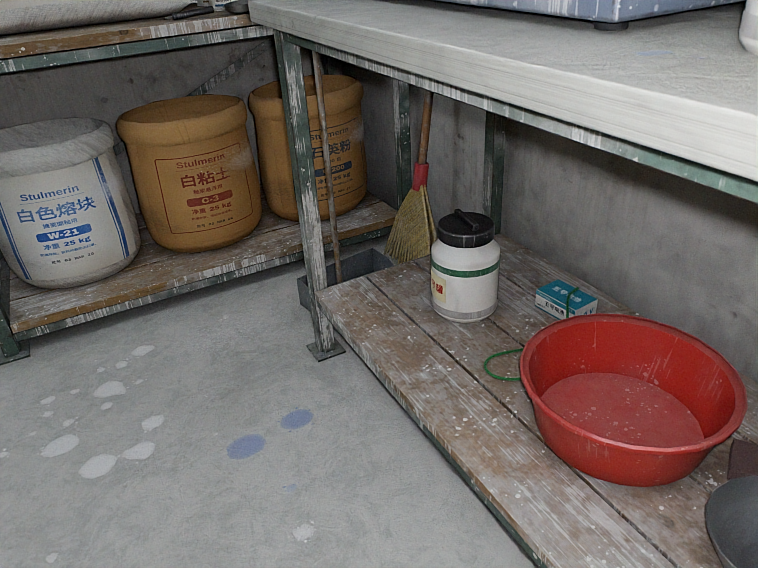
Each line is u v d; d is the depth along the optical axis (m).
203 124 1.705
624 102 0.452
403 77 0.814
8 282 1.883
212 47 2.108
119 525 1.163
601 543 0.846
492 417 1.070
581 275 1.489
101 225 1.711
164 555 1.100
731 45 0.544
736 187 0.440
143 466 1.288
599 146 0.544
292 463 1.270
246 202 1.898
